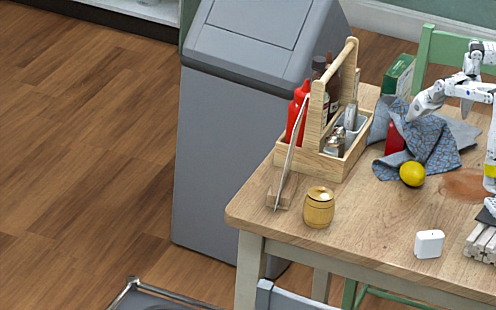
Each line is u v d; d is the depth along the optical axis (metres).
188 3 5.085
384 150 3.253
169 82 4.977
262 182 3.098
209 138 3.902
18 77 4.922
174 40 5.211
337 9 3.782
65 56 5.079
